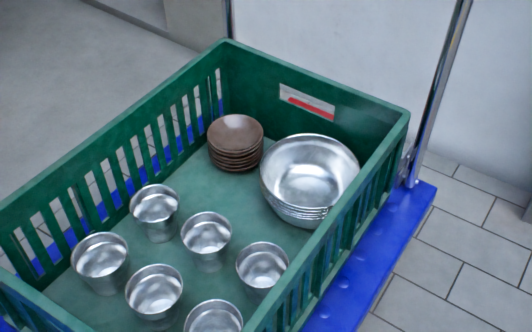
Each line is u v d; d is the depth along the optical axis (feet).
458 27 2.389
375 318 3.226
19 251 2.436
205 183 3.138
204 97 3.127
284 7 4.107
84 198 2.604
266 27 4.333
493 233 3.675
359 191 2.389
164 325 2.470
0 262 3.446
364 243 2.928
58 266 2.658
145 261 2.769
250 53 3.010
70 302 2.611
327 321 2.614
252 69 3.082
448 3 3.383
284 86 4.636
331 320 2.618
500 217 3.770
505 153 3.831
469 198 3.880
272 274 2.680
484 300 3.331
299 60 4.353
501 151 3.839
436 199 3.866
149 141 4.206
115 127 2.578
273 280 2.695
